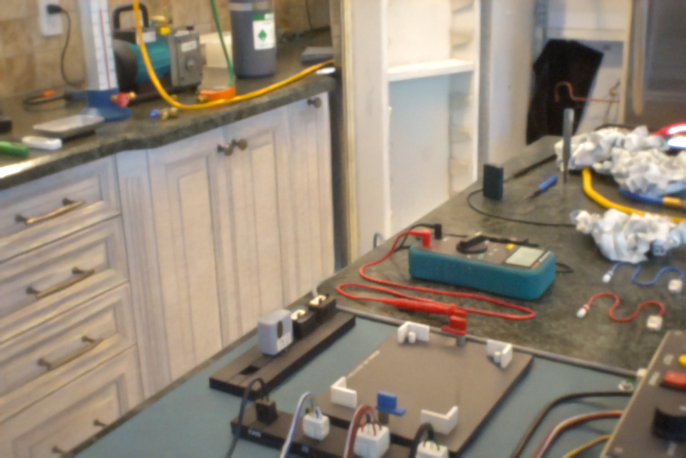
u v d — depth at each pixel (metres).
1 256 1.809
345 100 2.715
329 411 0.826
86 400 2.082
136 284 2.150
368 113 2.704
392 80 2.655
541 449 0.764
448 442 0.771
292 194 2.621
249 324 2.524
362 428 0.747
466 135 2.888
